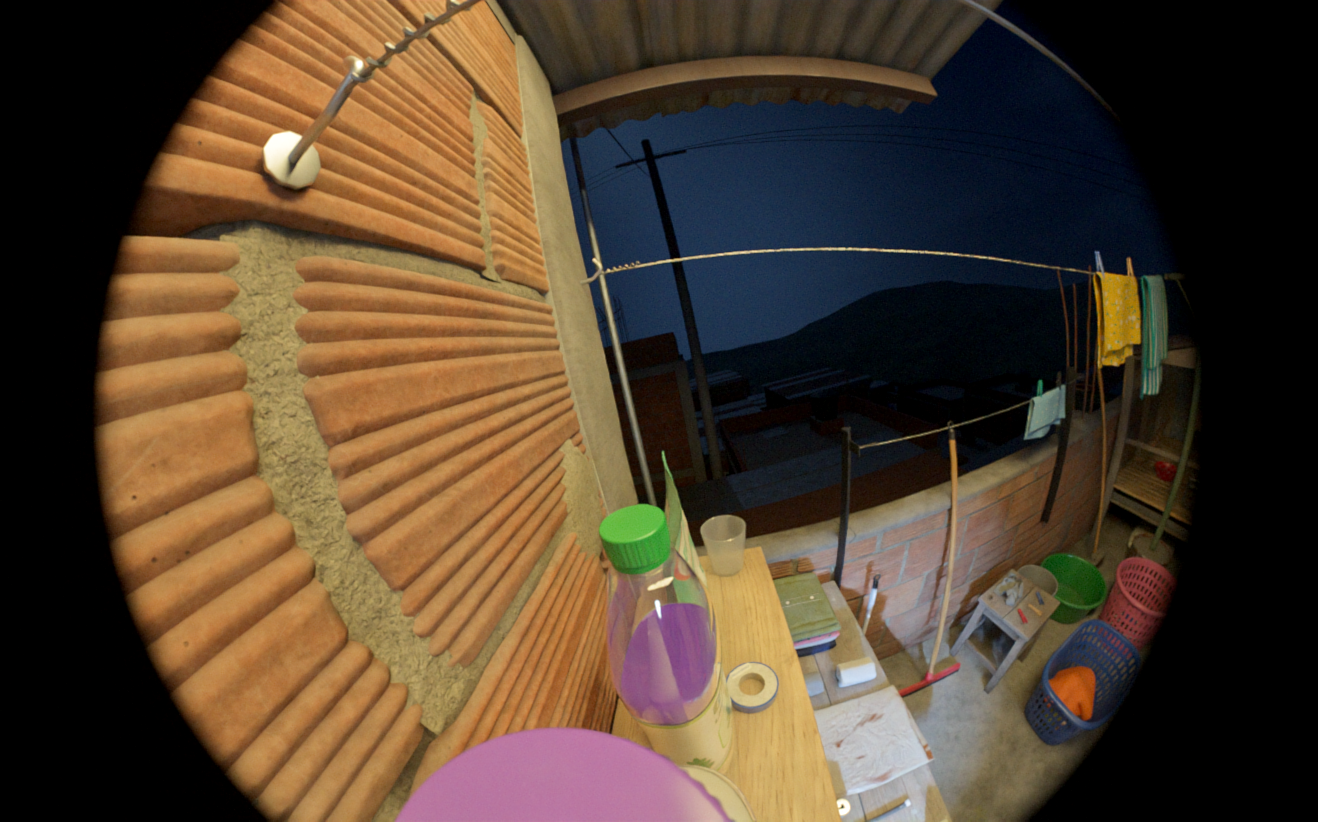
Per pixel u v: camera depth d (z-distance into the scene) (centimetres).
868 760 26.0
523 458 21.0
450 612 11.1
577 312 34.7
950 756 34.8
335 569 6.6
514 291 24.2
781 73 32.1
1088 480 58.7
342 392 8.2
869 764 25.1
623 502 40.2
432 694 8.0
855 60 28.5
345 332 8.4
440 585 11.0
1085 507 61.3
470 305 17.1
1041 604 44.3
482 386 17.6
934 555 78.3
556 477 25.6
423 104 10.5
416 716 6.5
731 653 27.0
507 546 17.1
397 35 6.1
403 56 7.4
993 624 72.4
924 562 79.3
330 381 7.7
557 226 31.4
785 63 31.2
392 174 9.9
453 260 15.9
